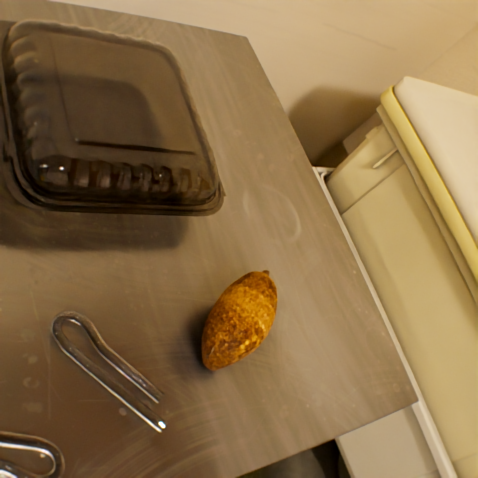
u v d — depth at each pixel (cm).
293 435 58.1
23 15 65.3
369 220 111.3
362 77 132.6
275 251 69.8
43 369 47.1
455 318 98.7
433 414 102.7
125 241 58.3
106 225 58.0
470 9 121.8
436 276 101.2
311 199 78.6
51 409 45.8
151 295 57.0
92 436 46.7
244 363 59.2
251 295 56.0
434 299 101.7
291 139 82.8
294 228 73.8
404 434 106.4
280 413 58.6
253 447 54.8
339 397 64.2
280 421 58.1
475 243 98.9
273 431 57.0
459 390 98.5
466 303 97.0
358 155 112.6
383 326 74.4
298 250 72.2
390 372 70.9
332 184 117.9
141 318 55.1
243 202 70.8
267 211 72.4
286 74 121.2
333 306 70.8
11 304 48.3
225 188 70.2
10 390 44.6
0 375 44.8
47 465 43.3
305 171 80.9
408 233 105.0
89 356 50.1
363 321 72.6
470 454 97.0
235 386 57.2
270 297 57.2
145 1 89.0
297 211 75.7
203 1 93.7
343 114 145.1
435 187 97.5
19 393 44.9
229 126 76.4
